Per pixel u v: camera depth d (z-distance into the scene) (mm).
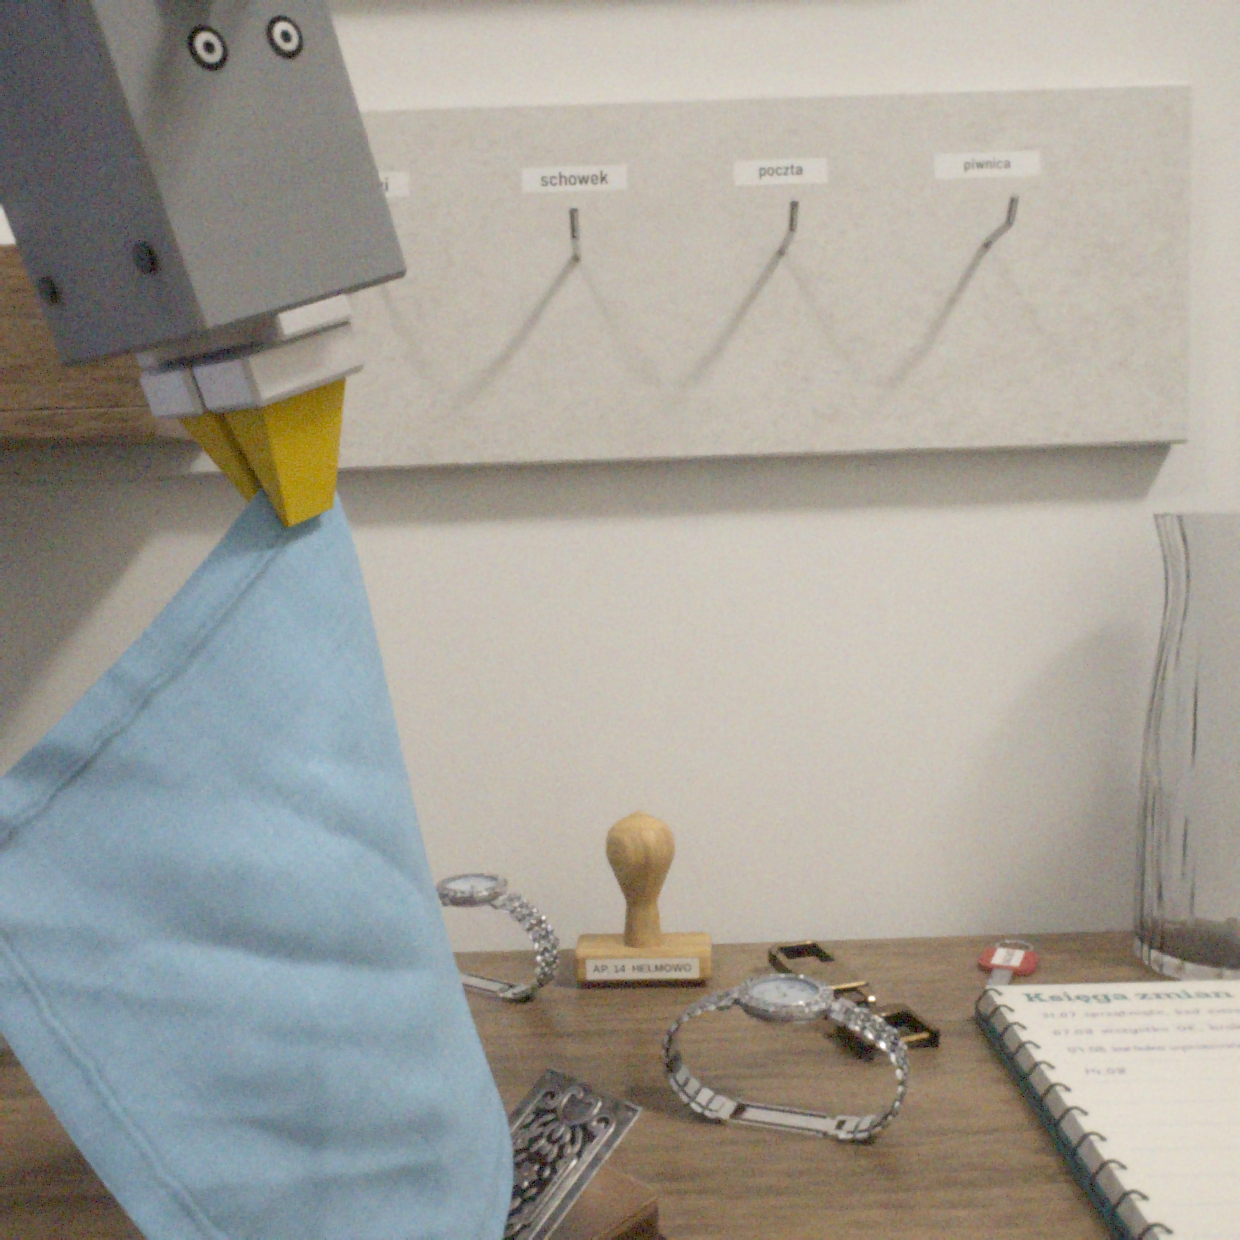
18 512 638
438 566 641
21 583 641
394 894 317
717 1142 446
